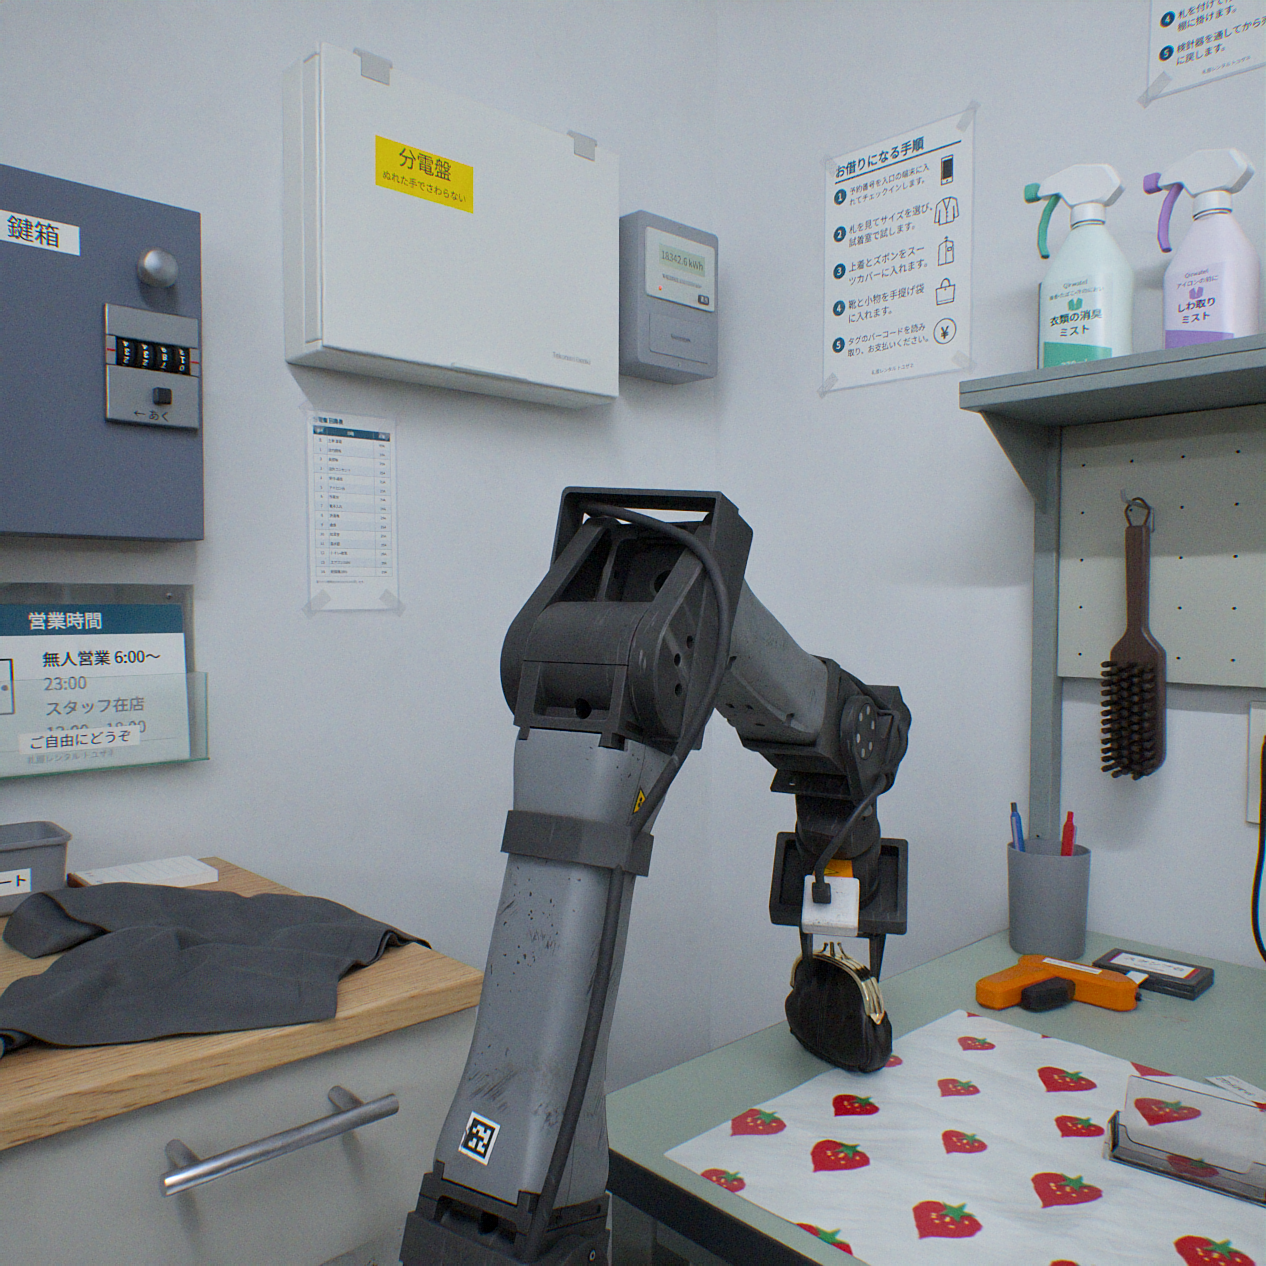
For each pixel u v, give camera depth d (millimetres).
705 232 1493
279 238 1159
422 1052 752
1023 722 1285
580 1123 453
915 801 1394
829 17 1462
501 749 1379
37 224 938
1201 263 1004
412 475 1279
